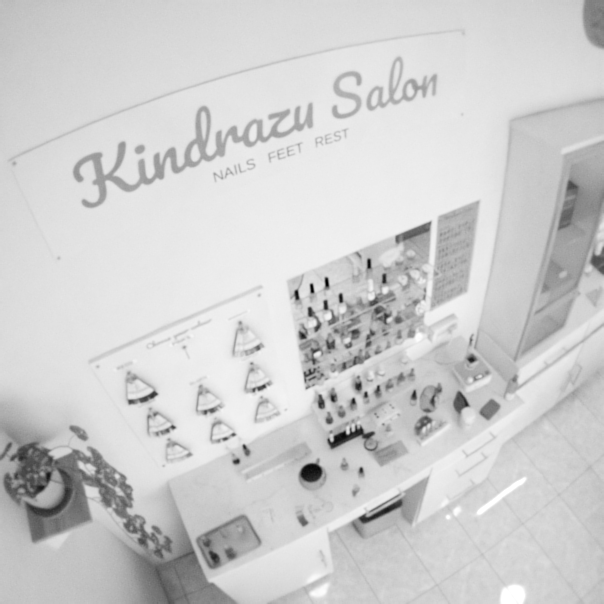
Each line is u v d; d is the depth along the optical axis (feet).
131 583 6.100
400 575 7.463
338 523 5.925
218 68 3.336
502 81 4.550
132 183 3.601
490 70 4.390
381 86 3.998
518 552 7.282
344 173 4.483
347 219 4.860
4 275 3.547
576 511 7.524
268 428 6.534
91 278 3.974
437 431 6.124
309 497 5.871
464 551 7.540
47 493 3.854
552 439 8.709
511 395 6.237
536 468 8.357
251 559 5.375
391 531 8.082
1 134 2.877
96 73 2.951
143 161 3.530
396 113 4.254
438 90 4.272
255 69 3.440
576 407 9.088
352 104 4.004
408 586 7.292
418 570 7.466
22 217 3.343
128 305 4.324
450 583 7.177
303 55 3.545
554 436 8.745
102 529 6.199
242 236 4.430
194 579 7.886
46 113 2.957
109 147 3.330
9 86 2.696
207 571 5.314
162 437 5.583
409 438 6.245
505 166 5.422
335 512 5.676
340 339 5.734
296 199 4.436
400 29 3.709
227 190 4.031
